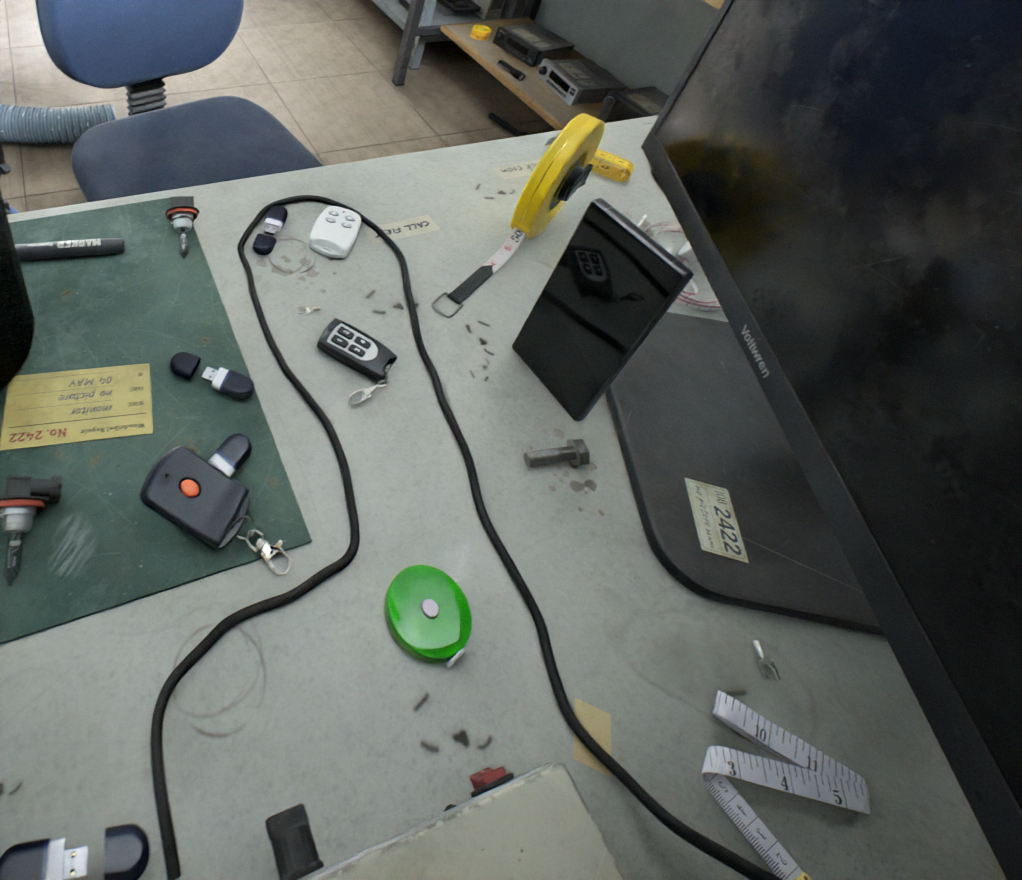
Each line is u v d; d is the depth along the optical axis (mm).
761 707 361
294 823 284
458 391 504
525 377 518
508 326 557
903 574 302
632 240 408
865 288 346
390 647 371
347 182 694
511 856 260
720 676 371
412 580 387
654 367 518
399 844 260
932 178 319
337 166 715
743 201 455
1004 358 274
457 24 2307
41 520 408
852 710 363
